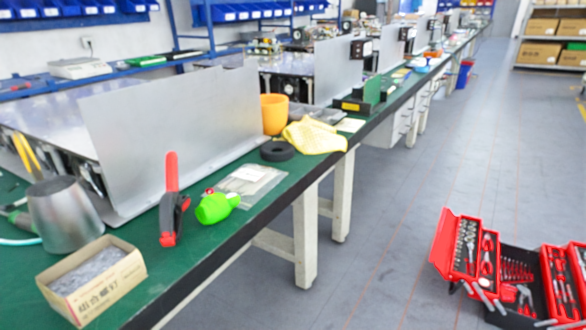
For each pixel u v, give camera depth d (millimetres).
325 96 1202
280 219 1911
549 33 4946
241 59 1450
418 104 1750
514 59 5268
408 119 1613
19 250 536
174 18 3441
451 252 1403
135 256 449
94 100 511
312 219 1279
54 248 501
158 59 2720
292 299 1399
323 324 1288
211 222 566
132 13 3034
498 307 1210
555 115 3383
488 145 2761
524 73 5176
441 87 4536
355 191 2164
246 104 828
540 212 1902
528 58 5204
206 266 517
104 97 523
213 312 1351
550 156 2545
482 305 1346
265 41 1594
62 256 520
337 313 1331
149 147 617
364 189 2184
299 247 1308
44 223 479
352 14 5771
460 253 1352
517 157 2545
